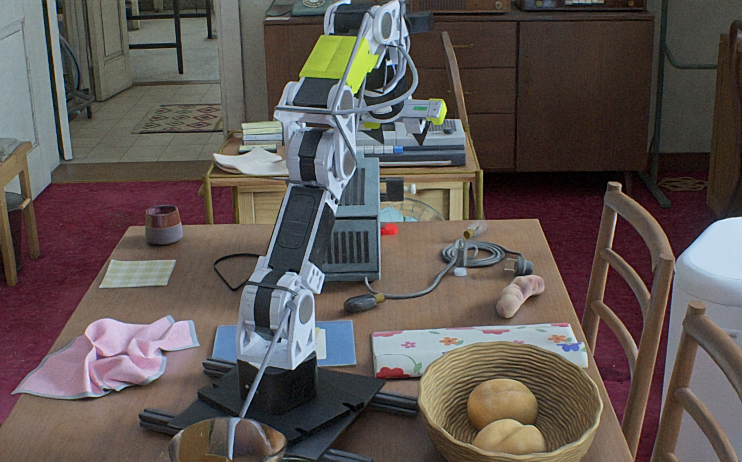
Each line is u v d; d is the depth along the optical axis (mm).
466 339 1516
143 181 4841
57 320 3414
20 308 3508
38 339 3280
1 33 4220
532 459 1096
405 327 1572
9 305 3532
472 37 4151
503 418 1249
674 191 4561
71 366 1456
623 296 3517
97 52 6290
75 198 4626
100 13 6313
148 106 6265
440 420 1269
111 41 6473
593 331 1892
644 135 4295
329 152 1287
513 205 4420
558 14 4159
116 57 6562
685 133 4780
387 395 1335
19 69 4424
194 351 1508
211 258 1849
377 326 1578
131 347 1440
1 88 4208
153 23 9343
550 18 4137
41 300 3570
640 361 1538
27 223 3890
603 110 4257
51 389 1400
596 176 4782
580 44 4160
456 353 1330
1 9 4186
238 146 2763
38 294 3619
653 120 4758
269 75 4207
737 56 3486
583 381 1258
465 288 1705
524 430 1182
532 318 1593
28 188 3863
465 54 4176
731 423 2212
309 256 1269
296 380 1262
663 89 4705
